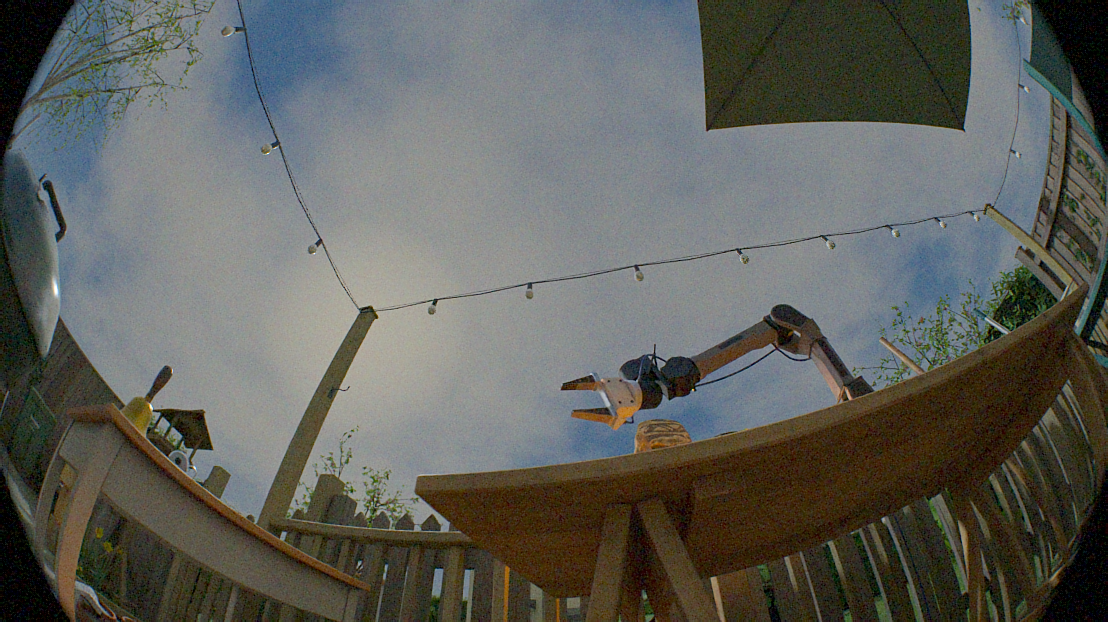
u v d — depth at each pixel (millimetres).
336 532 907
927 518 727
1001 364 230
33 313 162
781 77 1171
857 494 388
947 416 279
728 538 417
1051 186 812
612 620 219
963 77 897
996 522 335
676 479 279
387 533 894
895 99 1097
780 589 789
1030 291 1316
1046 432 580
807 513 398
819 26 1039
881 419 253
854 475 332
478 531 349
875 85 1092
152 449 339
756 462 272
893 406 242
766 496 328
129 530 936
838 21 1006
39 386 1017
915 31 913
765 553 527
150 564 990
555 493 285
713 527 318
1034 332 202
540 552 400
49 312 218
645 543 320
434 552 1131
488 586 1010
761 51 1134
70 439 282
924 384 237
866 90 1111
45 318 204
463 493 286
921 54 973
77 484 177
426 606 968
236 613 621
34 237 150
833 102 1163
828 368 600
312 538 1162
